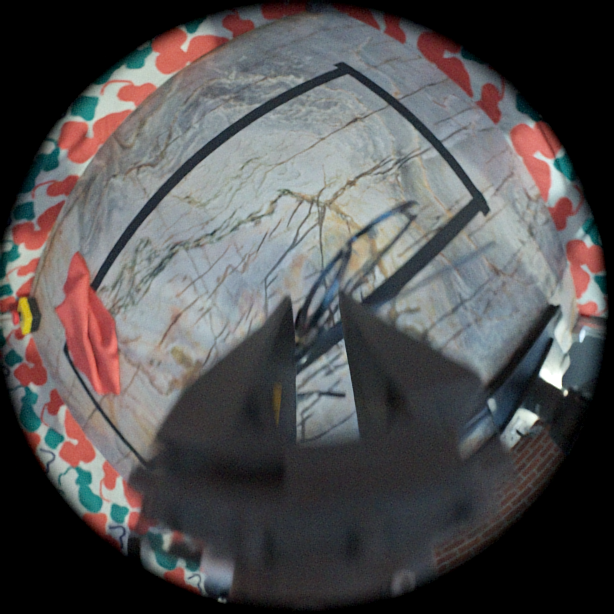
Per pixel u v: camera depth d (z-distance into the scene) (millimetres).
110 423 299
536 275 229
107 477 291
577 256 187
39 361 294
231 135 230
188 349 267
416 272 242
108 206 248
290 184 237
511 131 180
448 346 251
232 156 235
